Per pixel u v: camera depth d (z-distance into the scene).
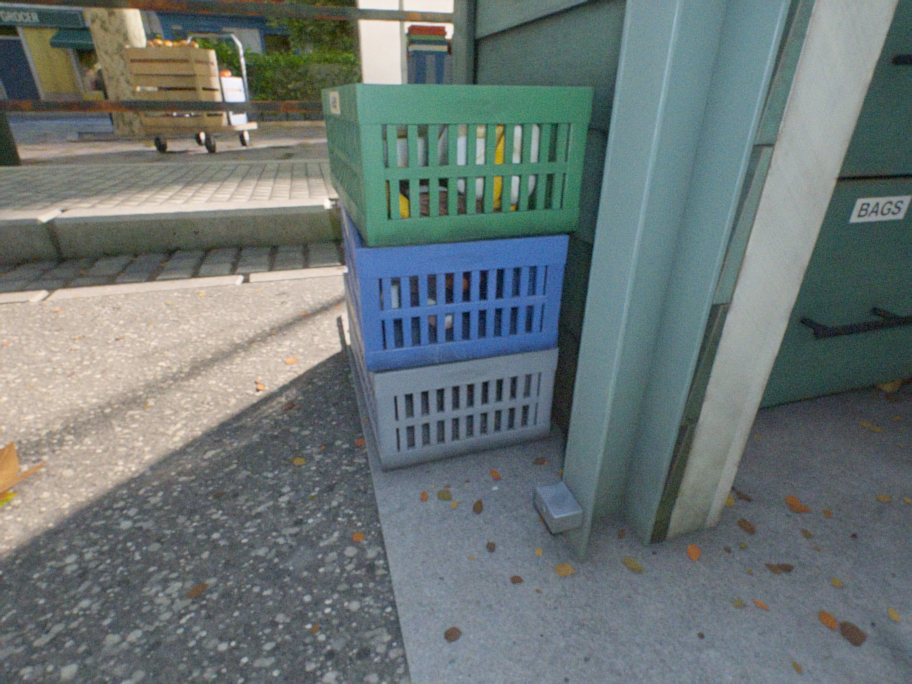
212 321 1.063
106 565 0.507
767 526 0.553
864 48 0.337
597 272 0.407
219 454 0.666
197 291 1.227
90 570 0.502
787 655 0.424
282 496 0.597
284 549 0.527
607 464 0.525
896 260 0.642
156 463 0.649
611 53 0.499
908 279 0.666
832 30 0.324
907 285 0.671
